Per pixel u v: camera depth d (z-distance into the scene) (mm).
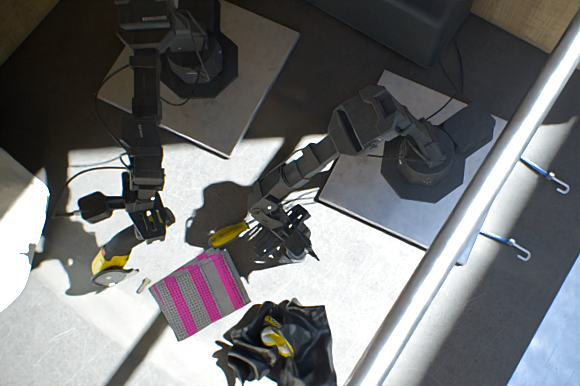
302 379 1224
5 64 1476
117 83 1443
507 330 1308
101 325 1309
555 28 1400
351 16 1451
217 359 1290
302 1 1527
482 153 1397
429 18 1291
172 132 1430
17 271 1219
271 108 1448
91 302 1322
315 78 1470
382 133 972
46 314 1315
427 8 1292
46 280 1335
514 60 1484
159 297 1318
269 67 1456
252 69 1454
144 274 1339
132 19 1023
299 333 1261
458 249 680
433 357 1292
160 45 1020
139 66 1003
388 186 1375
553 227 1370
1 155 1143
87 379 1278
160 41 1015
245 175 1402
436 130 1324
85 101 1451
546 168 1408
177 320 1300
